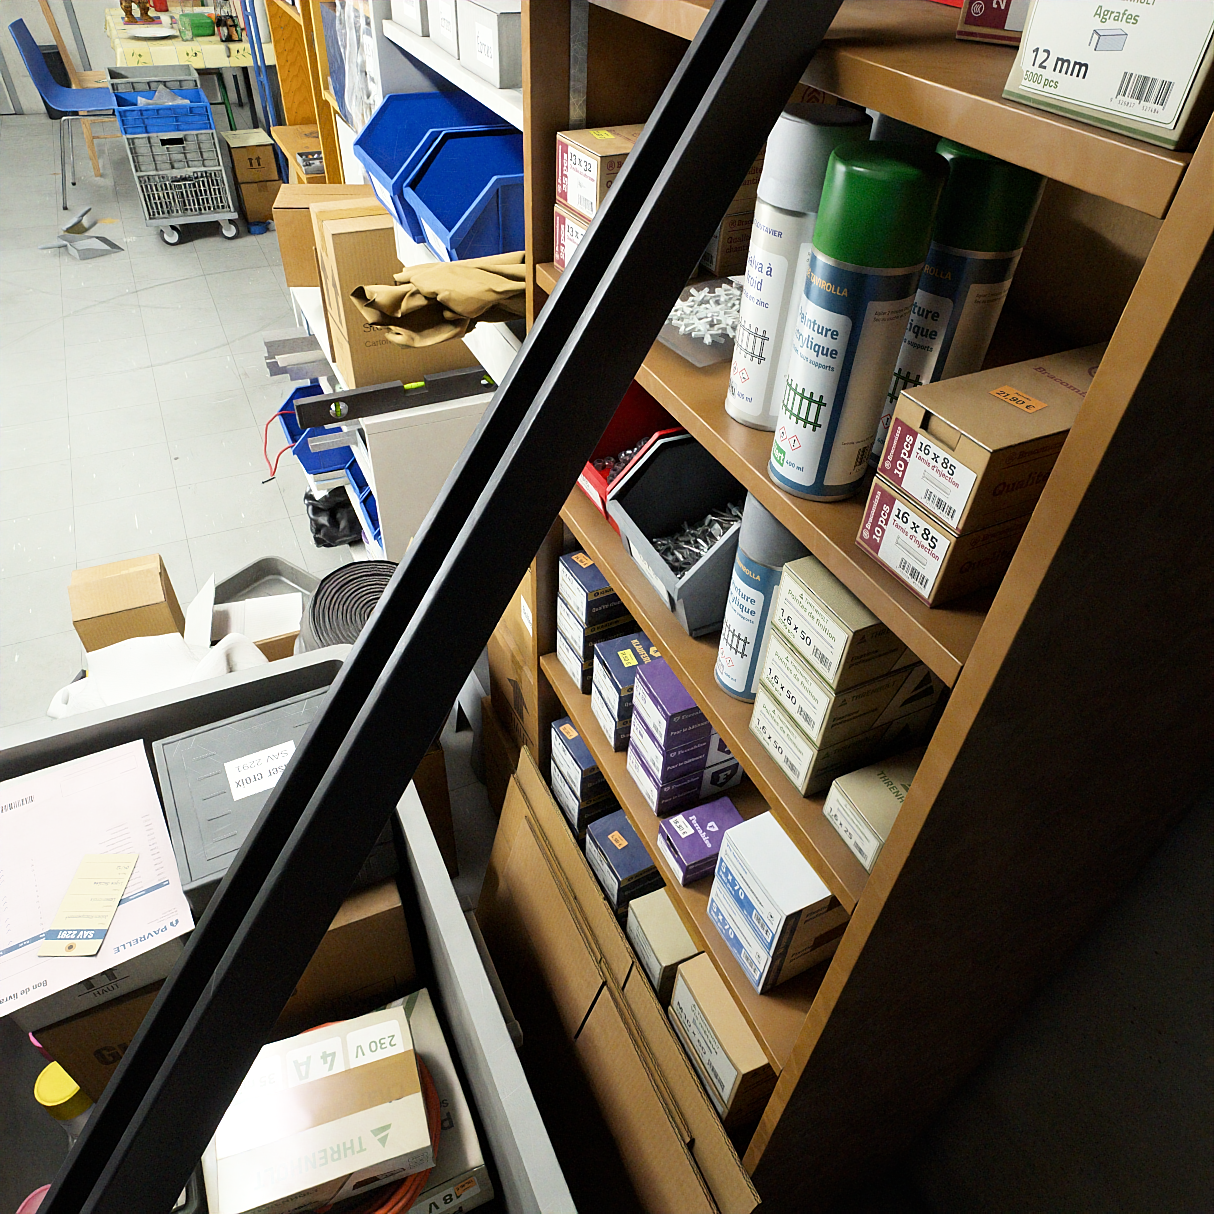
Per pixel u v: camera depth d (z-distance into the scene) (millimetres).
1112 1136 1010
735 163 430
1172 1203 954
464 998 874
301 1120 940
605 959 1219
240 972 401
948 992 828
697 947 1125
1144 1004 918
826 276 487
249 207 4582
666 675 950
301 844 399
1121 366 337
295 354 2188
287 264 1839
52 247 4177
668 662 816
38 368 3387
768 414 628
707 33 432
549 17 731
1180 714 608
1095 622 451
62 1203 418
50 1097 1129
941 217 498
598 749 1098
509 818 1470
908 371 555
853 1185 1372
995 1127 1209
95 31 5927
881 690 633
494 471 409
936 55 433
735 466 618
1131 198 320
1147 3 306
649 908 1163
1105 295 744
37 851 998
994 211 483
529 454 408
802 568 617
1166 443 369
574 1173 1298
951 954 744
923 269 519
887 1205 1436
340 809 407
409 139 1327
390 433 1691
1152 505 398
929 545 481
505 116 919
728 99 414
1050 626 431
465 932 921
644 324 427
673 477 874
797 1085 796
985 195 478
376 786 416
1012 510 471
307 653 1214
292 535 2684
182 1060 397
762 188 549
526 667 1480
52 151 5437
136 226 4554
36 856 994
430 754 1564
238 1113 941
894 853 559
